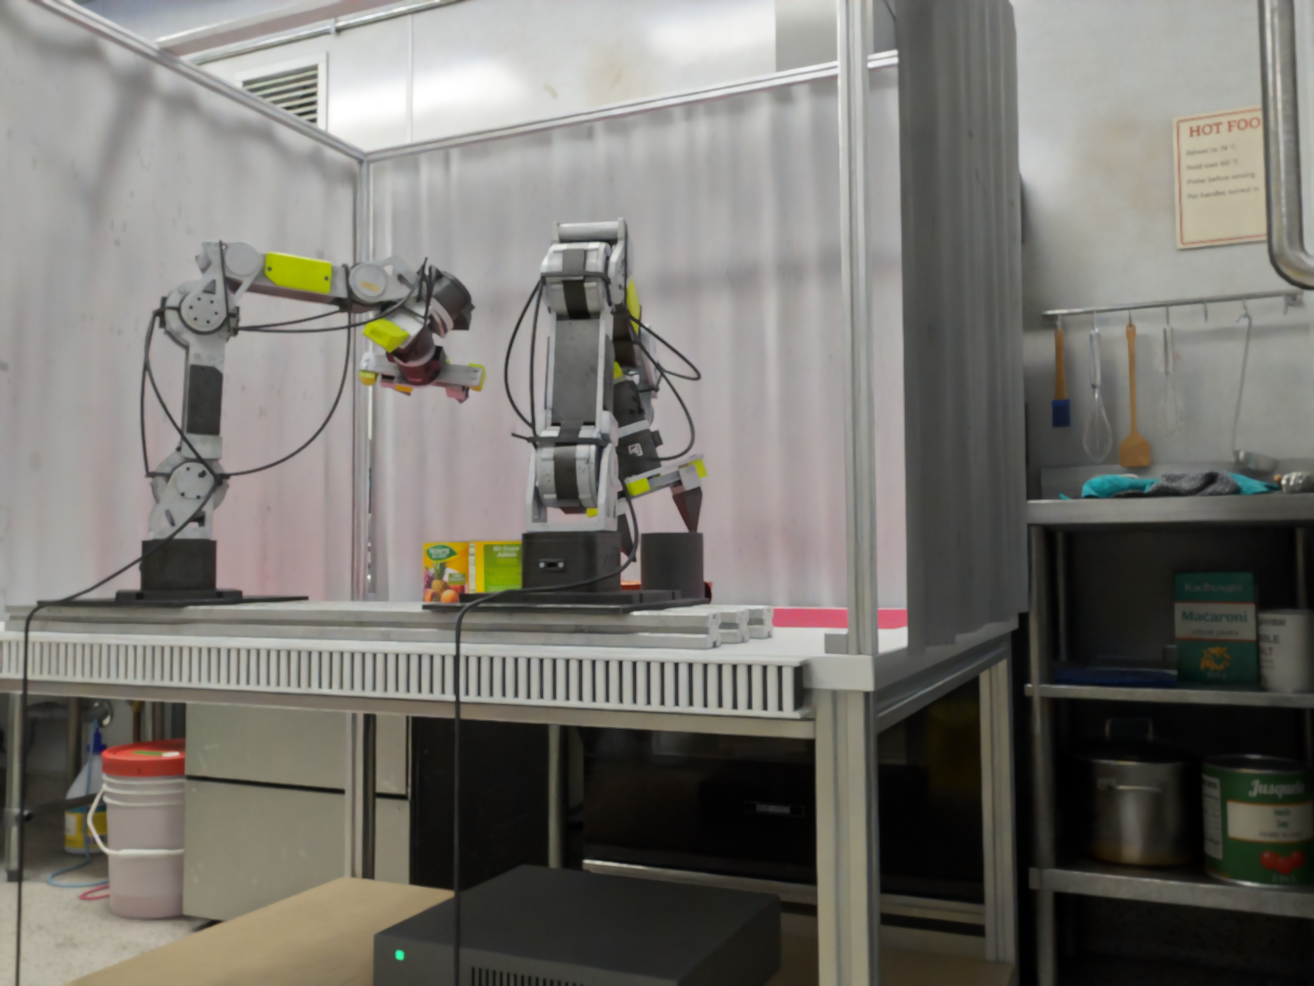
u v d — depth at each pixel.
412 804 2.334
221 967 1.651
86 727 3.608
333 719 2.408
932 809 1.918
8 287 1.578
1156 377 2.404
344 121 3.315
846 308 0.917
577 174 2.081
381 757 2.354
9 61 1.589
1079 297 2.474
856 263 0.920
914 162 1.002
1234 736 2.310
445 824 2.435
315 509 2.116
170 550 1.288
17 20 1.605
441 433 2.178
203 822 2.543
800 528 1.879
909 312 0.906
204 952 1.716
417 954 1.443
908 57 1.001
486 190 2.166
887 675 0.936
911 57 1.006
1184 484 1.901
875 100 1.865
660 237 2.008
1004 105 1.628
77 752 3.415
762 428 1.919
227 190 1.968
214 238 1.938
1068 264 2.486
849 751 0.907
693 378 1.340
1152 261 2.418
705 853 2.076
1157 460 2.395
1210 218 2.372
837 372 1.865
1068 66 2.508
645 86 2.925
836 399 1.861
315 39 3.374
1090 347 2.396
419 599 2.190
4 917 2.658
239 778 2.503
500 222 2.145
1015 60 1.685
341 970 1.636
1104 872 1.871
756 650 0.952
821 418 1.861
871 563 0.899
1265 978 2.218
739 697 0.905
